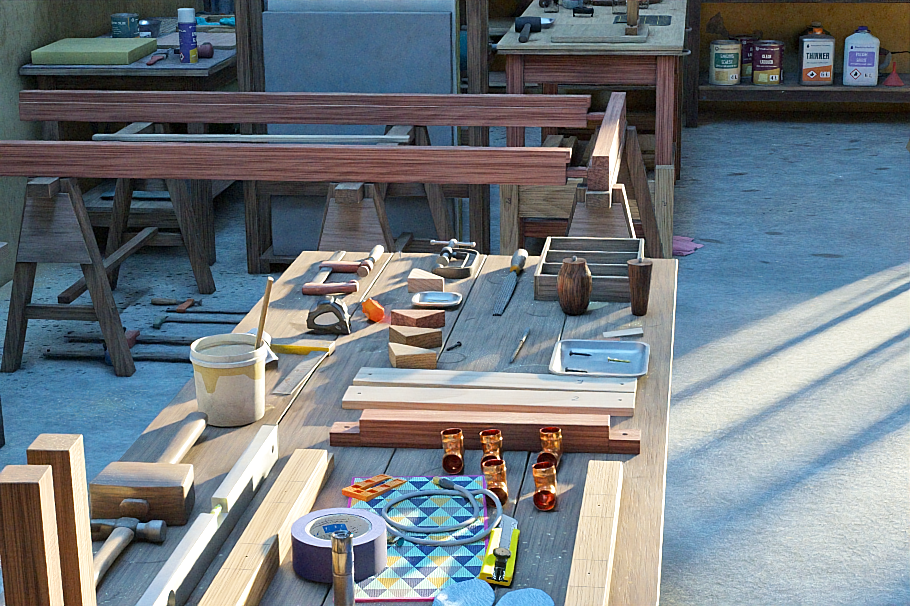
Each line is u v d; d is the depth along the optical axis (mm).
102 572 2066
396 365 2823
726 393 4907
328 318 3023
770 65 8777
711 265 6255
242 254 6512
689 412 4760
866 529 3982
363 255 3560
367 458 2455
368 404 2651
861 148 8293
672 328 3036
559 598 2015
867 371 5076
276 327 3078
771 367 5125
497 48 5988
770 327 5512
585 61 5998
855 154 8156
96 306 5078
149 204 6395
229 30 6936
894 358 5189
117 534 2155
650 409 2635
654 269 3420
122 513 2222
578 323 3074
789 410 4763
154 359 5289
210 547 2119
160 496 2222
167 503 2225
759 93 8800
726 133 8717
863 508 4100
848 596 3650
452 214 6108
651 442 2499
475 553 2129
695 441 4544
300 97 5737
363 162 4835
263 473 2375
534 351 2921
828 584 3707
